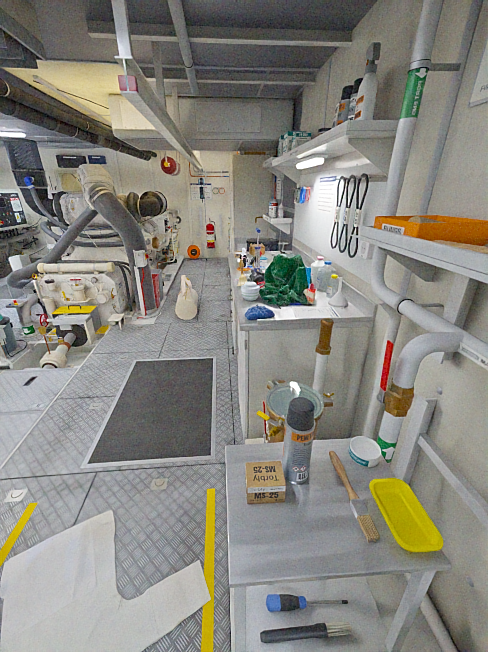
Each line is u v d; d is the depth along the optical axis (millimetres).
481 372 806
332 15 1365
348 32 1496
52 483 1551
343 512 621
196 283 4839
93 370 2508
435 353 903
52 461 1675
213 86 2261
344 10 1330
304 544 565
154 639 1014
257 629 735
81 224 3275
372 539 574
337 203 1595
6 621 1063
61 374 2456
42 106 2398
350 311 1452
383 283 1058
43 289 3190
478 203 800
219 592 1134
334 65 1720
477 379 819
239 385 1910
